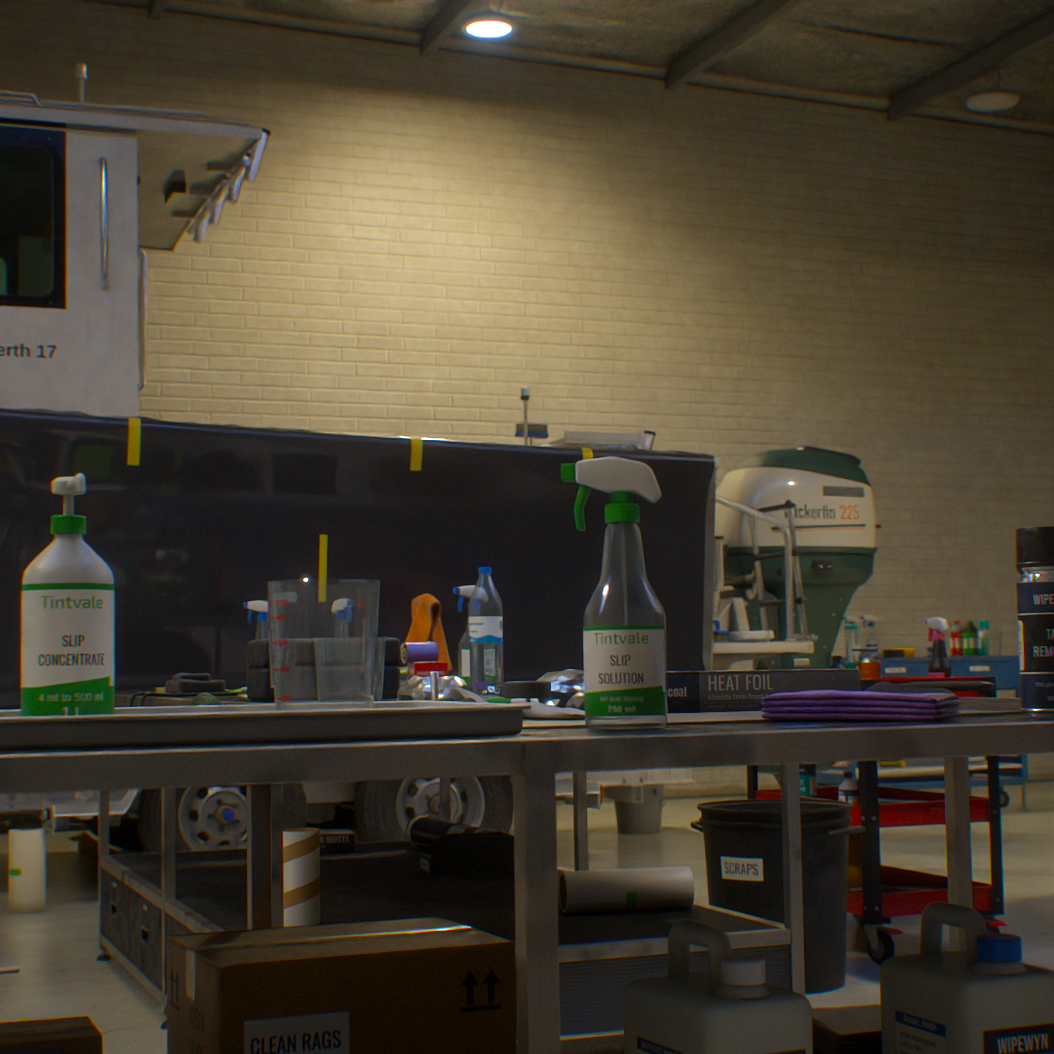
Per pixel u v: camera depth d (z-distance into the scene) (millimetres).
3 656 6890
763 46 11995
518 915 1604
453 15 11231
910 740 1736
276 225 11441
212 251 11282
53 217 7222
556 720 2047
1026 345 13390
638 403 12233
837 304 12845
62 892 7430
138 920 4970
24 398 7109
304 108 11567
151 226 9098
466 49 11981
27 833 6816
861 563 9352
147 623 7075
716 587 8007
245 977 2158
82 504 6971
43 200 8583
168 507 7087
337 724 1646
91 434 6935
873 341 12926
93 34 11125
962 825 3050
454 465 7471
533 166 12099
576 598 7724
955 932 3041
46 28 11026
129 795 6961
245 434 7143
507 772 1589
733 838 4928
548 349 12032
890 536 12848
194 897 4592
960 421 13132
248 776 1509
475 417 11812
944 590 12971
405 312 11699
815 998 4811
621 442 8717
